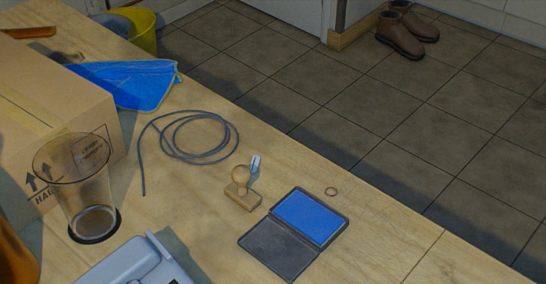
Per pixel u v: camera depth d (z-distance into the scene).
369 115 2.512
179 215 0.911
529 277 1.908
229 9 3.191
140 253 0.739
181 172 0.982
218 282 0.821
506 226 2.061
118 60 1.226
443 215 2.094
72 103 0.901
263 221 0.898
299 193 0.928
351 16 2.839
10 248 0.760
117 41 1.285
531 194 2.175
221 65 2.792
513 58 2.835
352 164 2.285
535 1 2.738
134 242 0.751
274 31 3.024
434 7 3.186
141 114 1.097
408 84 2.681
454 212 2.105
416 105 2.565
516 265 1.941
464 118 2.499
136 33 2.759
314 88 2.657
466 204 2.135
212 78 2.712
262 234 0.880
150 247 0.748
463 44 2.929
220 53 2.869
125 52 1.253
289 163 0.999
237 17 3.128
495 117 2.505
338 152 2.336
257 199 0.915
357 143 2.377
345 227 0.886
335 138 2.400
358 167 2.273
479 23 3.055
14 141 0.836
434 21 3.096
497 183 2.215
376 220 0.906
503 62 2.810
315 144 2.372
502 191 2.185
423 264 0.846
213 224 0.898
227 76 2.724
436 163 2.292
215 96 1.140
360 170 2.261
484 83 2.686
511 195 2.170
